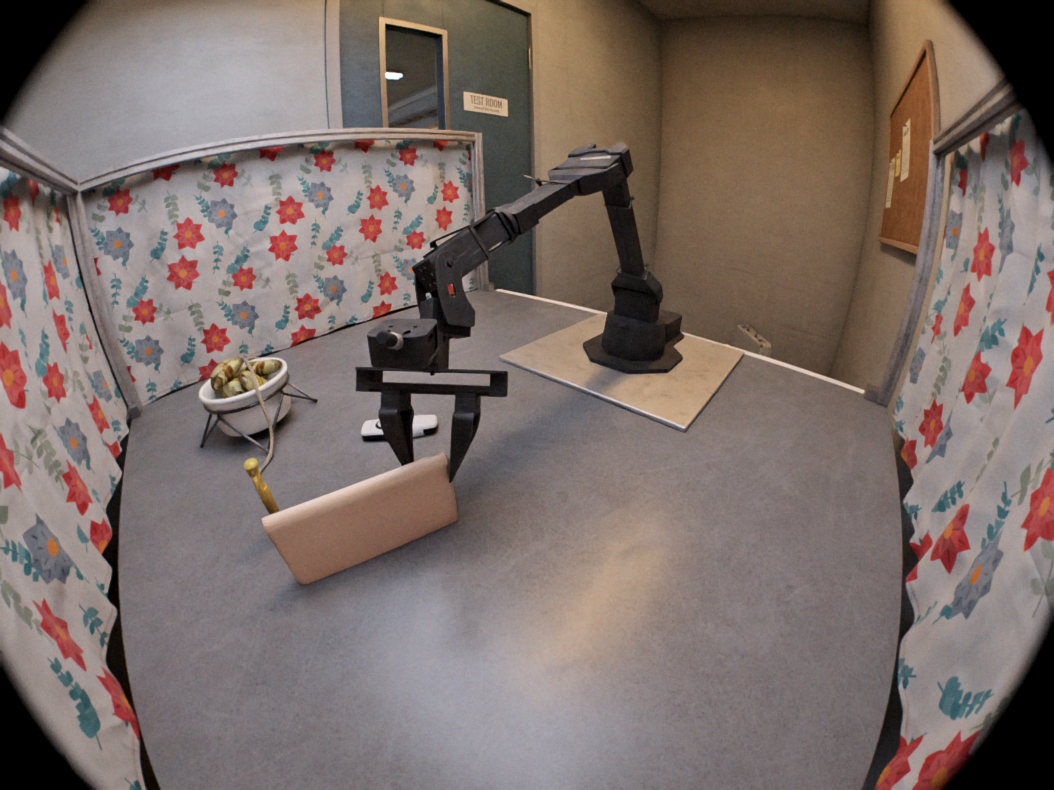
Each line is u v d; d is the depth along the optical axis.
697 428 0.560
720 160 2.143
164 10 0.374
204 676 0.220
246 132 0.725
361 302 1.059
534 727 0.222
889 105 0.899
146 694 0.181
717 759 0.179
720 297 2.564
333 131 0.772
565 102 1.545
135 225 0.545
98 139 0.431
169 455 0.506
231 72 0.614
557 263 1.905
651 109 2.131
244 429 0.522
